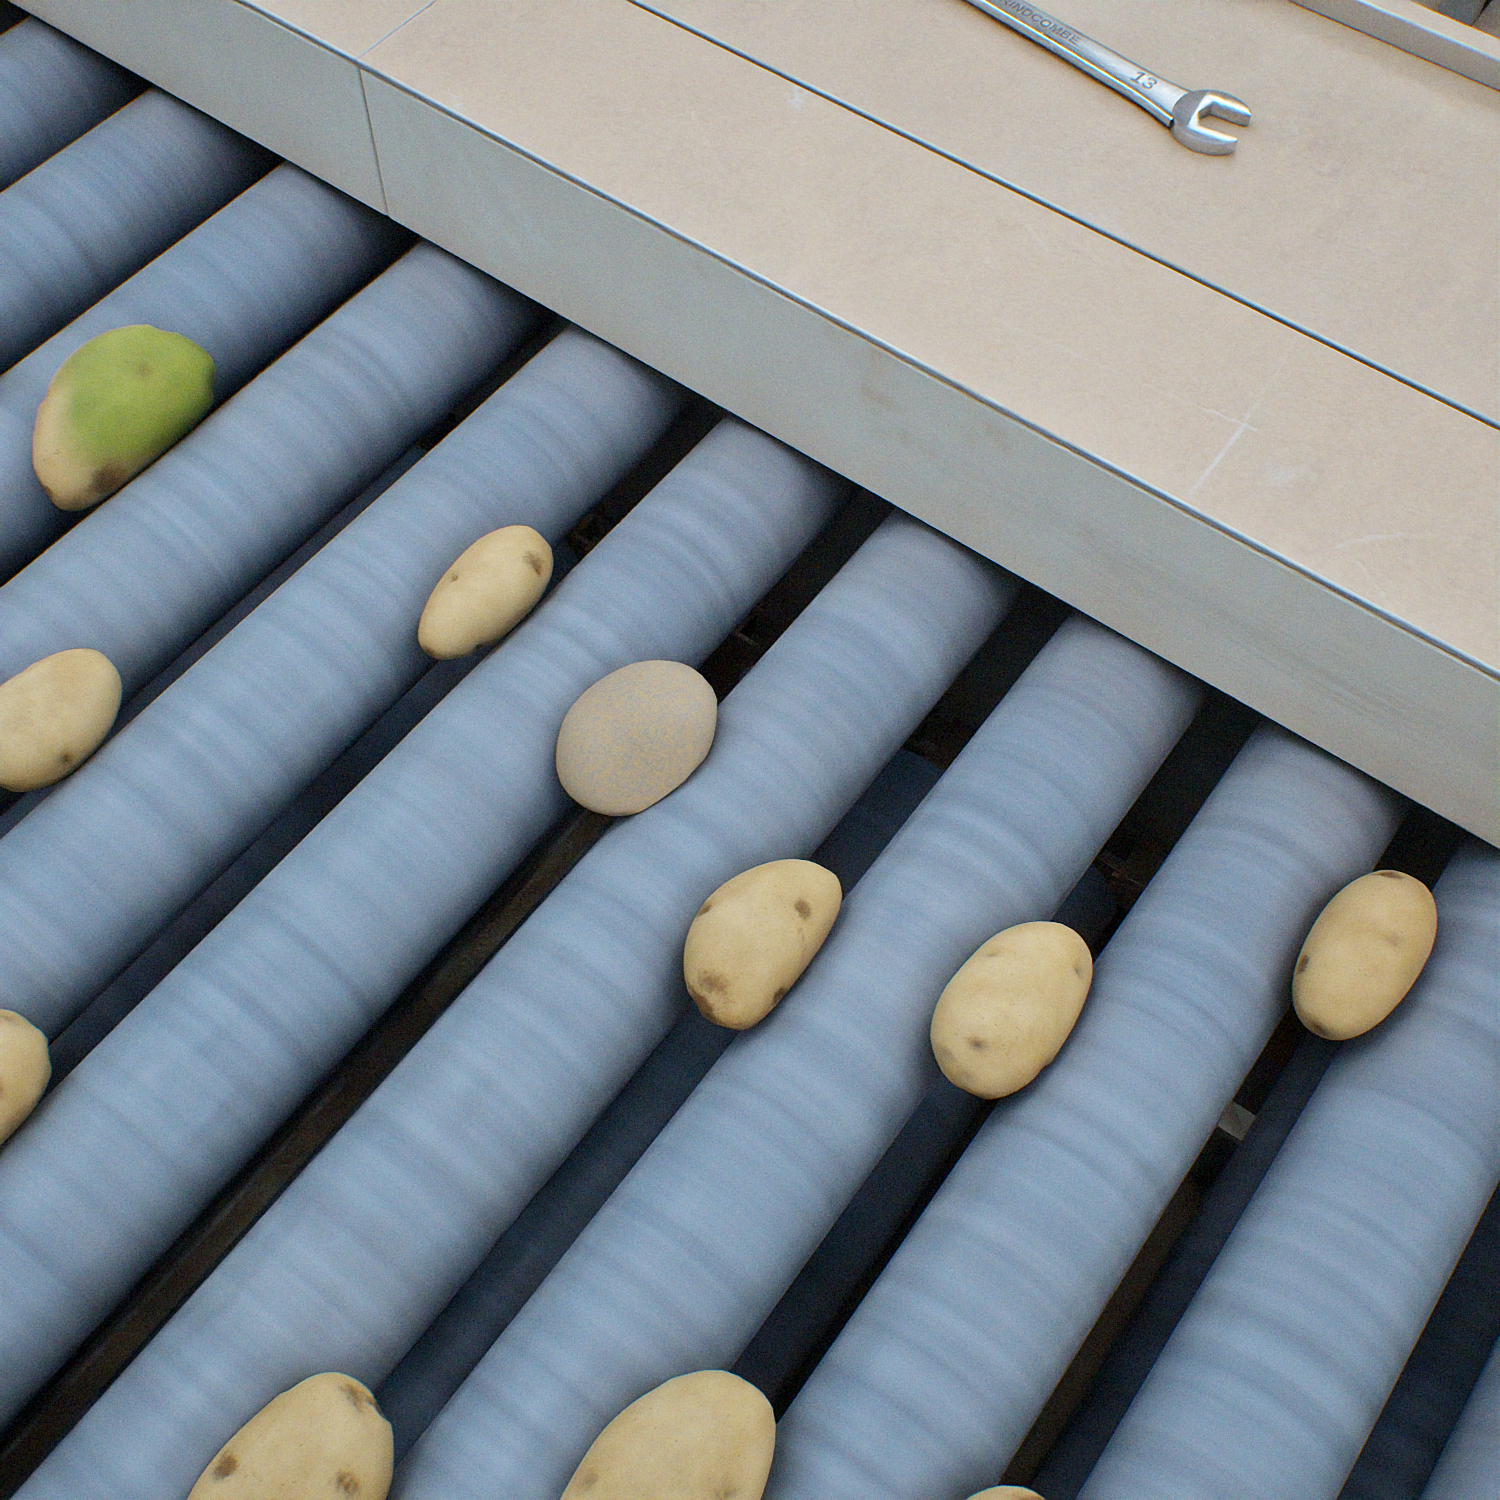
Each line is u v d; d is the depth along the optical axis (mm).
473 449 651
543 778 591
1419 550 532
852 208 607
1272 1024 557
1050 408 560
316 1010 543
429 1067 526
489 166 639
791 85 641
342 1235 496
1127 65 642
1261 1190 533
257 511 648
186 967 544
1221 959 547
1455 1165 516
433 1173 507
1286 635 554
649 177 613
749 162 618
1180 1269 712
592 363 675
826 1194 518
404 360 683
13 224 709
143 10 710
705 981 532
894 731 612
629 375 678
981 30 660
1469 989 544
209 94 725
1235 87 645
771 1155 511
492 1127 517
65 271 718
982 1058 517
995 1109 545
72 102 775
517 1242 699
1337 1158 519
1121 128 632
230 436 651
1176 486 544
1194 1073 531
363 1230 497
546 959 543
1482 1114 525
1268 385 567
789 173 615
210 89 721
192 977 539
